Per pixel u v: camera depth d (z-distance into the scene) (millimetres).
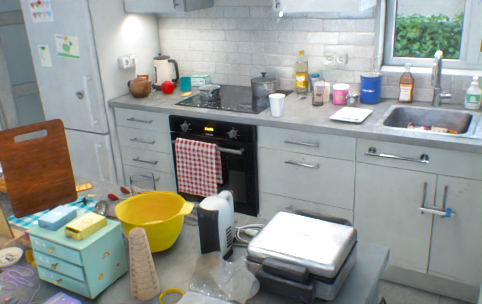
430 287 2586
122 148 3336
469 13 2605
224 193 1409
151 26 3473
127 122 3224
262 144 2736
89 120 3273
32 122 4041
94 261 1255
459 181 2250
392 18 2812
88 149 3384
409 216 2436
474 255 2335
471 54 2649
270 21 3074
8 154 1644
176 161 3062
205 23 3324
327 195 2636
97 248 1258
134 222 1550
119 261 1341
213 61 3398
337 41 2899
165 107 2961
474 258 2341
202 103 2975
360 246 1439
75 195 1820
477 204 2244
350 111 2612
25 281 1373
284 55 3108
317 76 2972
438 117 2606
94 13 2993
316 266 1184
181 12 3064
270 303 1225
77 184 1974
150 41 3485
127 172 3395
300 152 2629
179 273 1366
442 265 2437
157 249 1451
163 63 3328
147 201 1574
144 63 3460
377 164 2427
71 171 1785
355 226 2614
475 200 2243
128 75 3332
